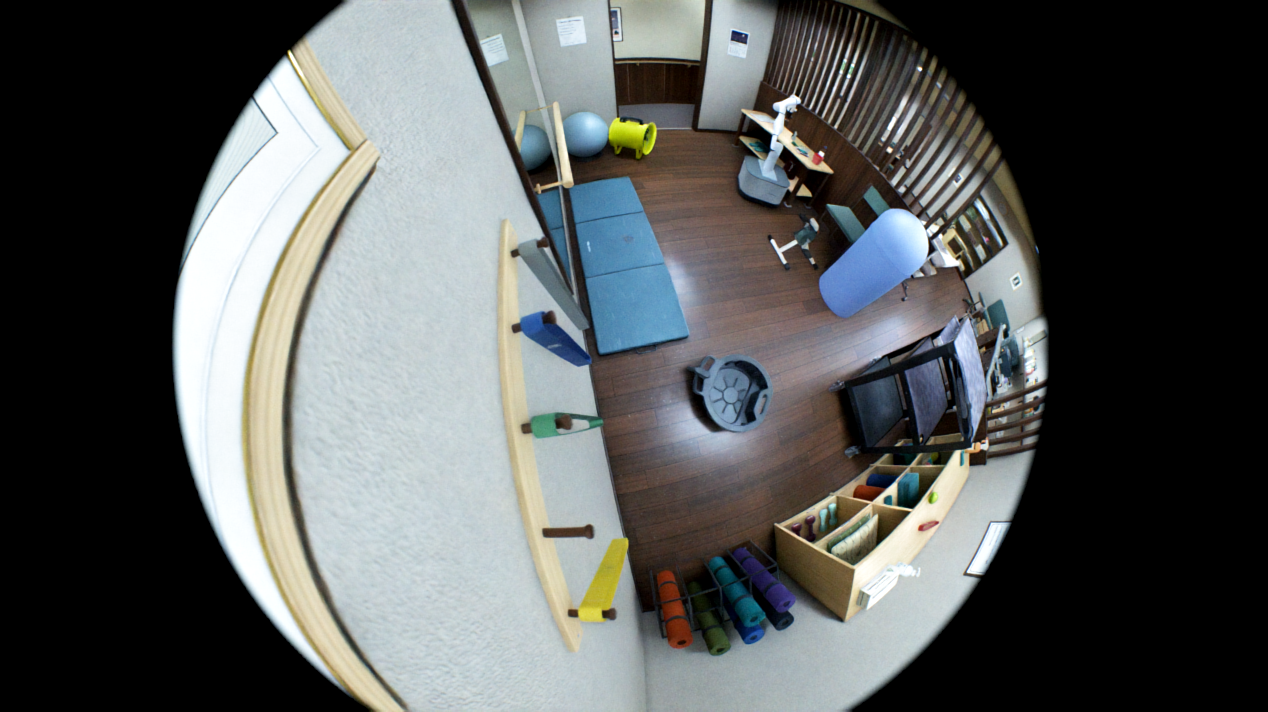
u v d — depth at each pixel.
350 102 0.054
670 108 2.777
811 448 1.280
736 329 1.582
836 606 0.391
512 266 0.430
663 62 2.072
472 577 0.139
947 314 1.388
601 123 1.890
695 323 1.616
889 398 1.115
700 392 1.324
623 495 1.318
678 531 1.217
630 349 1.578
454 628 0.082
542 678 0.105
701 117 2.232
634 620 0.708
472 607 0.115
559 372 0.719
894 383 1.140
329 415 0.079
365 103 0.071
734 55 1.286
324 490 0.058
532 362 0.497
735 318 1.607
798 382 1.431
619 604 0.581
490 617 0.124
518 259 0.522
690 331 1.601
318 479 0.057
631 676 0.324
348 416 0.093
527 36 0.976
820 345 1.493
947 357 0.445
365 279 0.122
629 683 0.279
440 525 0.139
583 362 0.607
